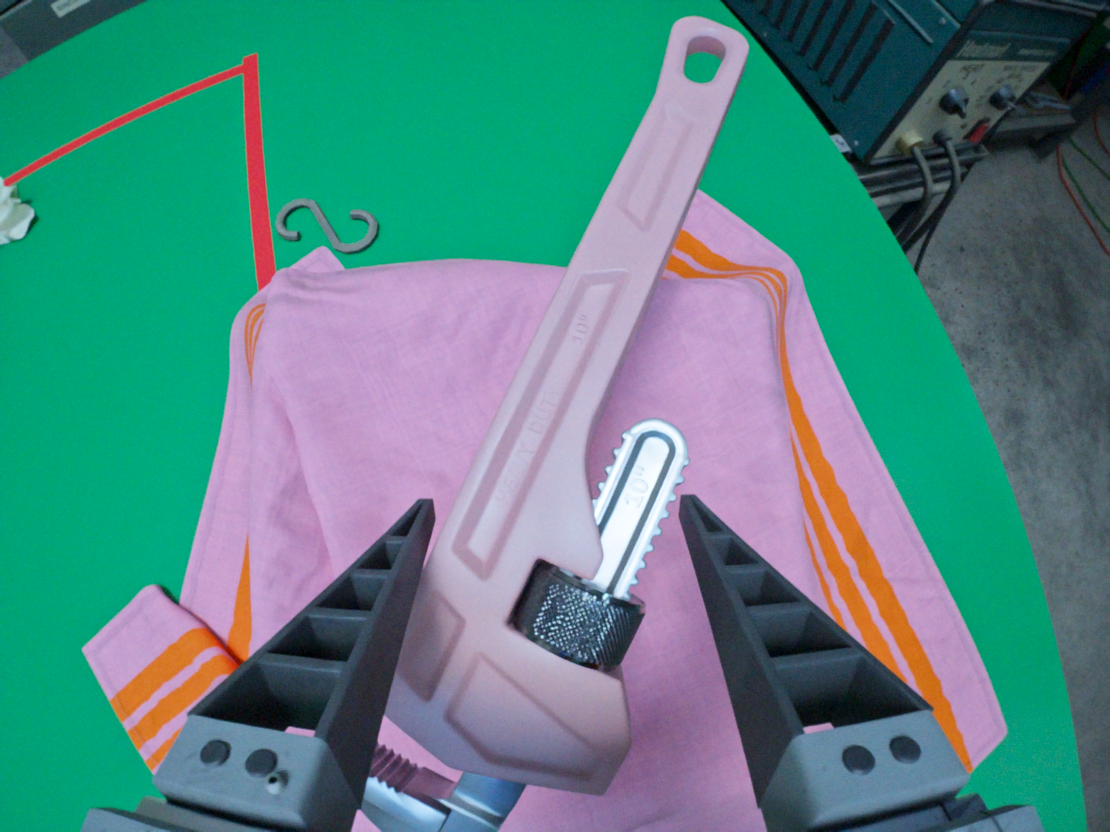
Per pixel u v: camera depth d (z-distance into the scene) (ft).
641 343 0.734
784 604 0.291
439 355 0.729
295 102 1.114
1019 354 3.566
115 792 0.703
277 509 0.646
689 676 0.641
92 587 0.808
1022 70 1.388
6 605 0.784
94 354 0.933
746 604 0.341
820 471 0.891
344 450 0.698
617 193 0.461
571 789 0.364
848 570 0.845
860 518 0.871
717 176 1.066
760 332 0.716
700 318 0.723
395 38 1.179
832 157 1.102
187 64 1.173
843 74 1.692
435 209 1.025
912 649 0.805
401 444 0.741
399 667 0.406
